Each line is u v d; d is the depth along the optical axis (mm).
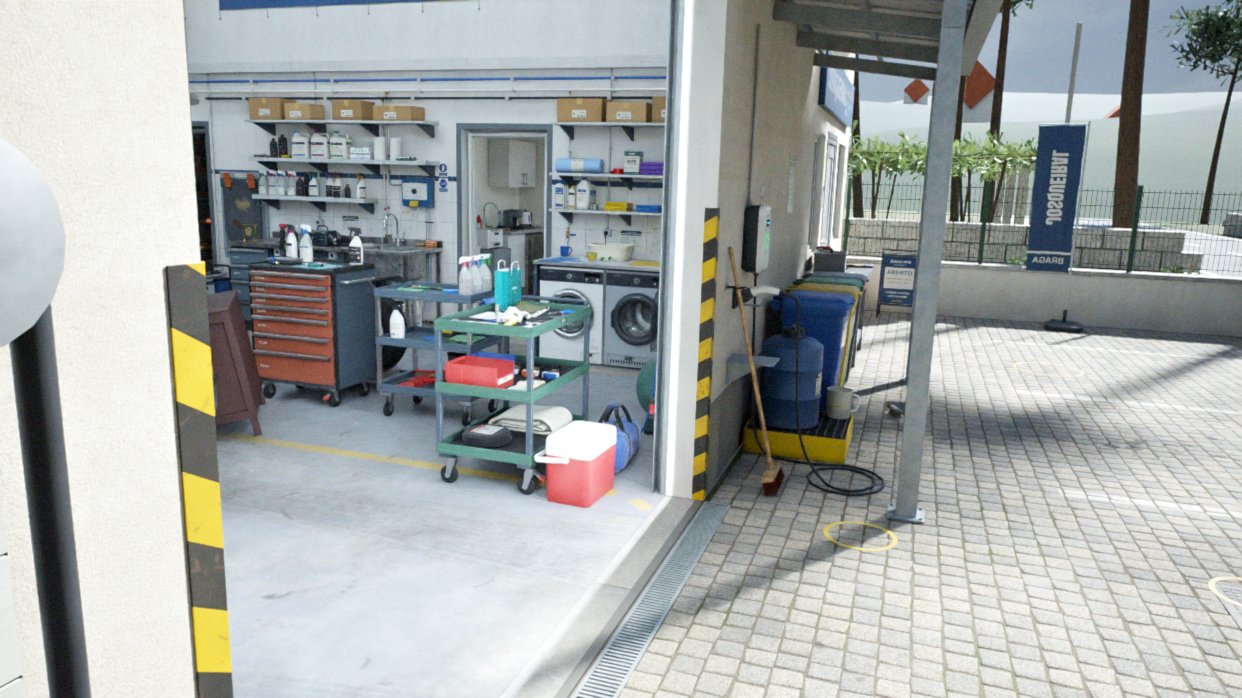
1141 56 12181
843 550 3889
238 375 5016
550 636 3088
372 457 4963
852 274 7096
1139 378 7699
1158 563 3849
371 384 6661
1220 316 10112
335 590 3381
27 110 927
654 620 3225
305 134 8580
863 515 4311
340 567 3578
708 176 4139
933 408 6428
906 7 4980
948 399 6719
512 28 7890
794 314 5666
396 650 2969
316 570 3545
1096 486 4829
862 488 4645
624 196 7827
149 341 1103
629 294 7350
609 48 7633
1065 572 3729
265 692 2710
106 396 1050
